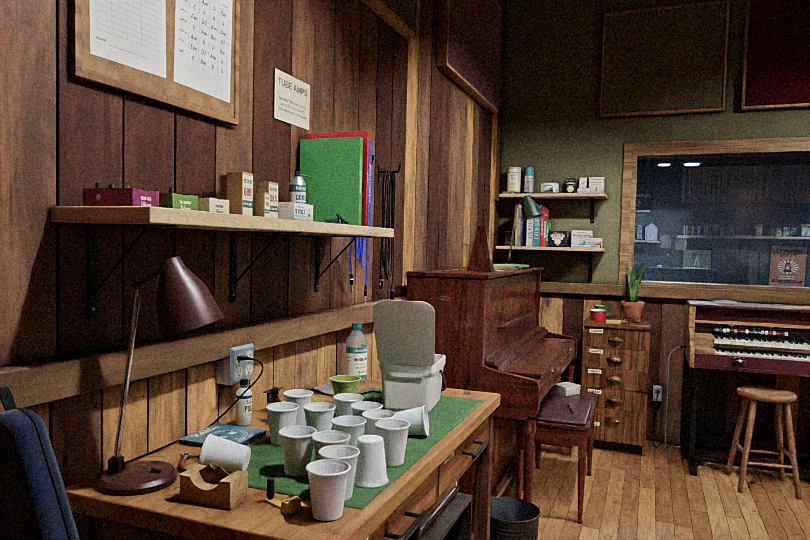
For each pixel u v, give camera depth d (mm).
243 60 1787
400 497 1277
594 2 4517
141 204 1239
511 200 4783
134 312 1250
